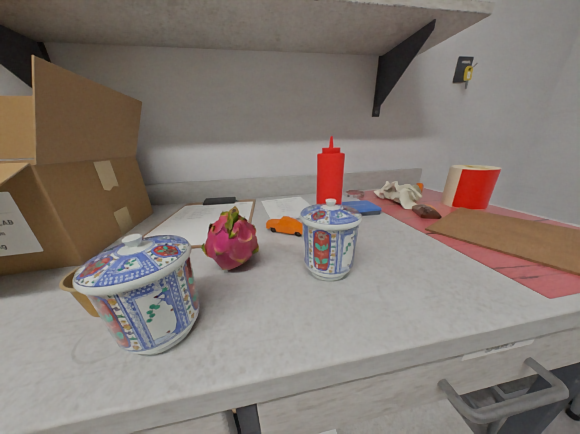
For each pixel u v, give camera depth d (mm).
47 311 226
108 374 160
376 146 723
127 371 162
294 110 630
